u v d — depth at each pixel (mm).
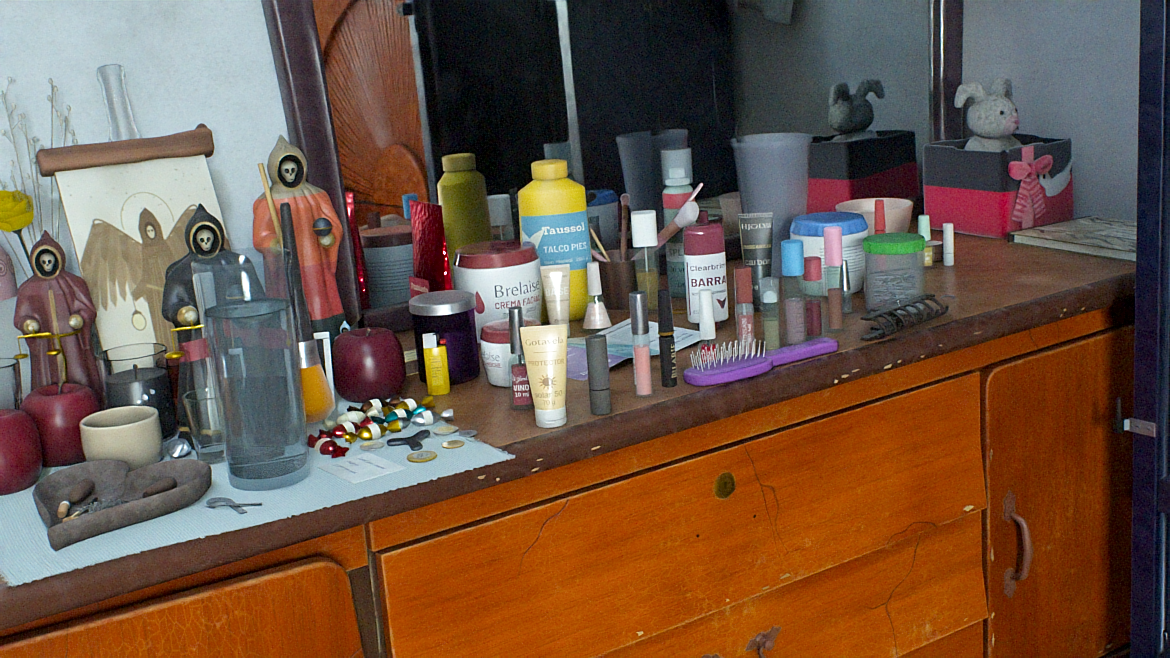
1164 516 1719
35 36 1518
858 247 1751
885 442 1593
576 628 1383
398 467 1251
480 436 1329
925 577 1665
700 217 1883
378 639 1285
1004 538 1727
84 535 1136
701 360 1461
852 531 1577
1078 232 1962
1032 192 2034
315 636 1200
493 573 1325
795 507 1530
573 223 1721
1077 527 1805
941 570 1679
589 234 1742
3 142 1516
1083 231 1967
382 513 1224
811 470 1535
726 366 1444
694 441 1441
